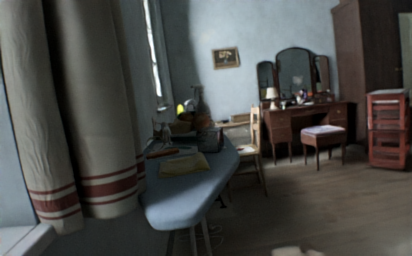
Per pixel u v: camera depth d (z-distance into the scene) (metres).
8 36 0.345
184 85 3.376
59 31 0.388
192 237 1.062
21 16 0.345
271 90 3.041
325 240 1.561
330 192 2.230
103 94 0.418
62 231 0.410
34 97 0.366
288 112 3.072
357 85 3.065
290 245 1.572
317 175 2.675
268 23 3.326
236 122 3.214
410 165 2.509
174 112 3.322
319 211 1.934
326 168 2.842
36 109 0.369
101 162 0.426
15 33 0.345
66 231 0.412
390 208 1.780
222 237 1.763
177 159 0.768
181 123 1.235
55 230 0.406
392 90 2.581
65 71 0.400
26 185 0.396
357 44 2.928
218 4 3.248
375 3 2.776
